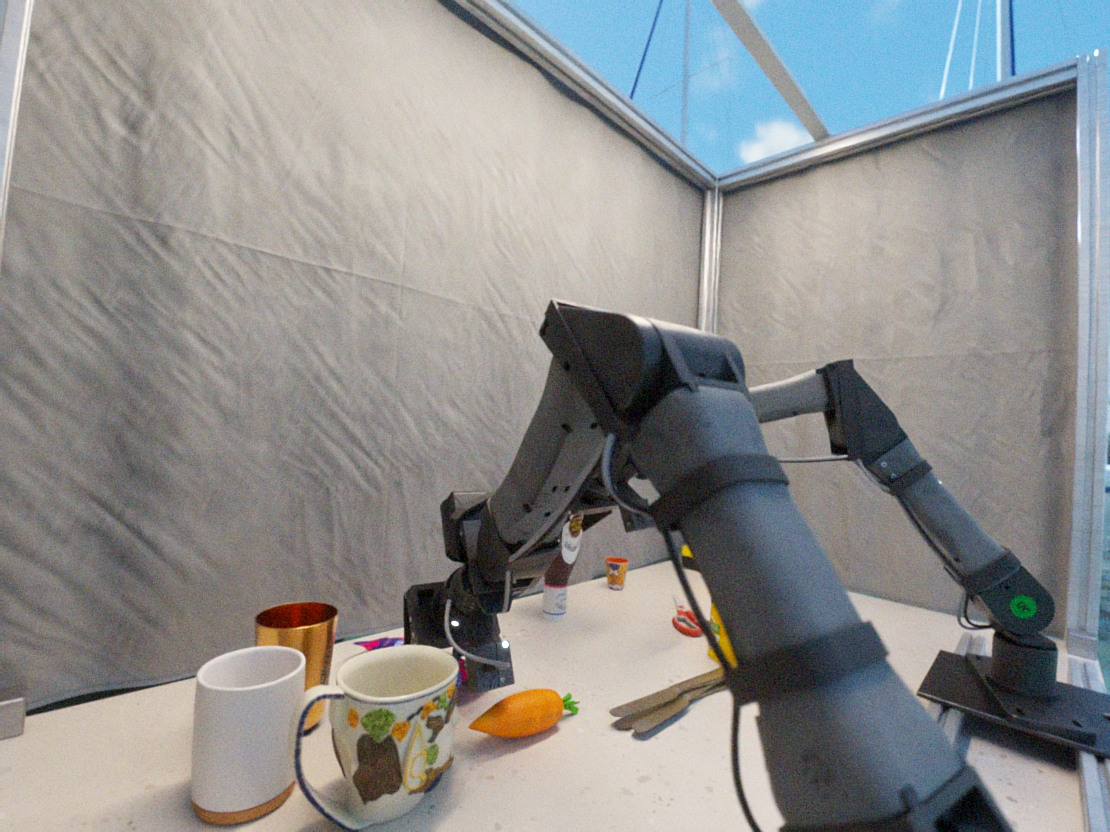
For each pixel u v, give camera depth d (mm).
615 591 1023
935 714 539
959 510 584
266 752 382
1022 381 930
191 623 585
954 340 1011
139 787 403
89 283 521
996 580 564
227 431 612
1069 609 830
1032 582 557
